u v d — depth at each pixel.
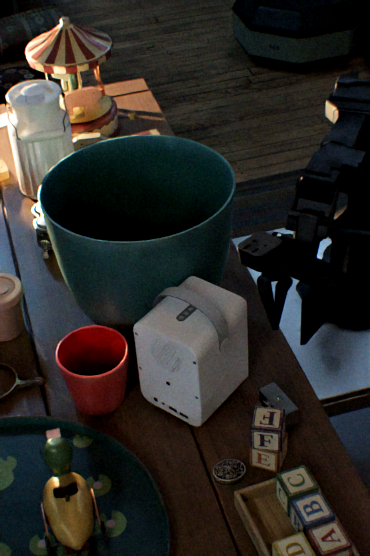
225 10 4.342
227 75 3.827
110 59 4.016
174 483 1.255
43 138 1.707
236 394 1.375
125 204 1.574
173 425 1.336
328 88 3.682
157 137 1.509
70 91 2.020
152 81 3.829
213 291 1.310
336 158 1.244
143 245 1.284
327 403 1.565
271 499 1.216
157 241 1.283
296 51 3.710
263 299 1.289
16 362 1.460
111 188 1.552
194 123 3.536
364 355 1.629
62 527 1.117
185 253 1.318
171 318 1.271
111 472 1.271
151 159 1.534
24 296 1.589
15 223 1.760
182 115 3.590
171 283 1.345
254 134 3.443
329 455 1.274
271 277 1.273
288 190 3.132
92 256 1.316
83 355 1.386
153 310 1.289
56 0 4.571
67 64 1.831
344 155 1.256
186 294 1.263
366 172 1.585
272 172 3.233
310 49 3.713
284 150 3.341
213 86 3.760
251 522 1.164
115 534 1.192
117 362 1.381
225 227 1.368
